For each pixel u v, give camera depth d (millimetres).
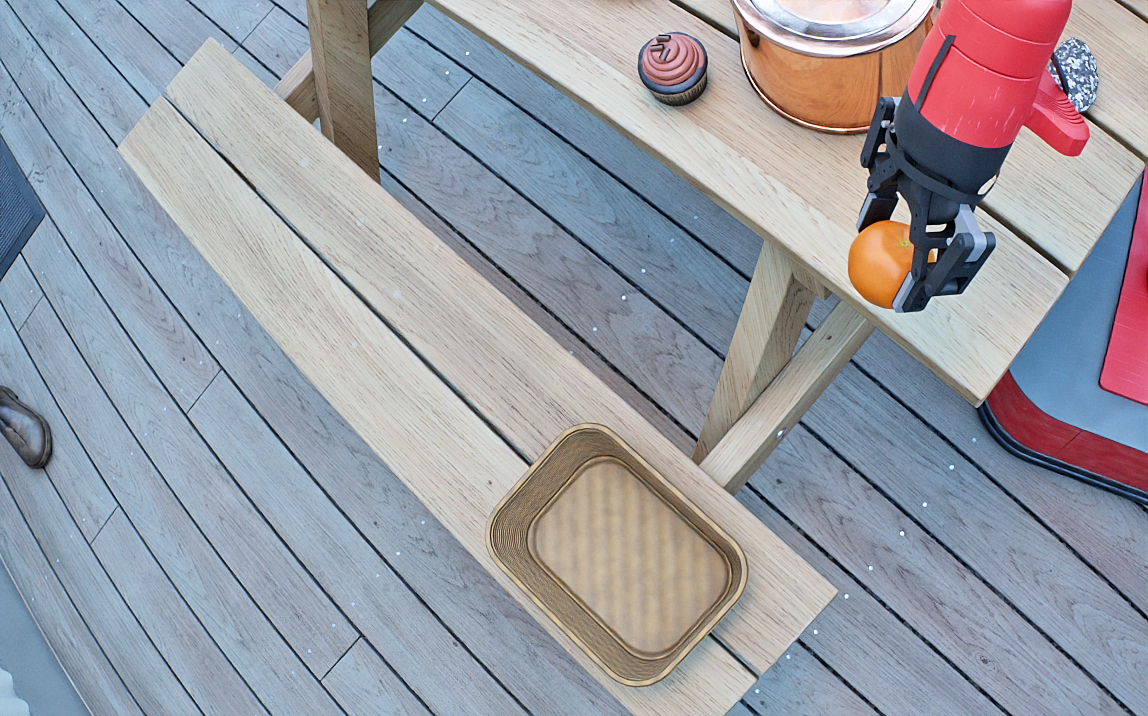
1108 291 1116
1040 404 1112
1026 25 443
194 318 1901
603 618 1051
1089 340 1110
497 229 1740
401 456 1179
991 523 1365
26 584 1881
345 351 1241
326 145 1340
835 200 795
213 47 1477
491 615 1560
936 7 695
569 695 1489
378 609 1621
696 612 1023
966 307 739
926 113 518
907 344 757
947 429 1423
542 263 1696
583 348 1633
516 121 1789
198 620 1729
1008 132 505
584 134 1739
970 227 543
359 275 1264
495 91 1837
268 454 1764
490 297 1199
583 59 903
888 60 702
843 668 1377
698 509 979
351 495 1690
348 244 1283
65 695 1727
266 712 1633
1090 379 1098
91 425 1923
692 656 1017
